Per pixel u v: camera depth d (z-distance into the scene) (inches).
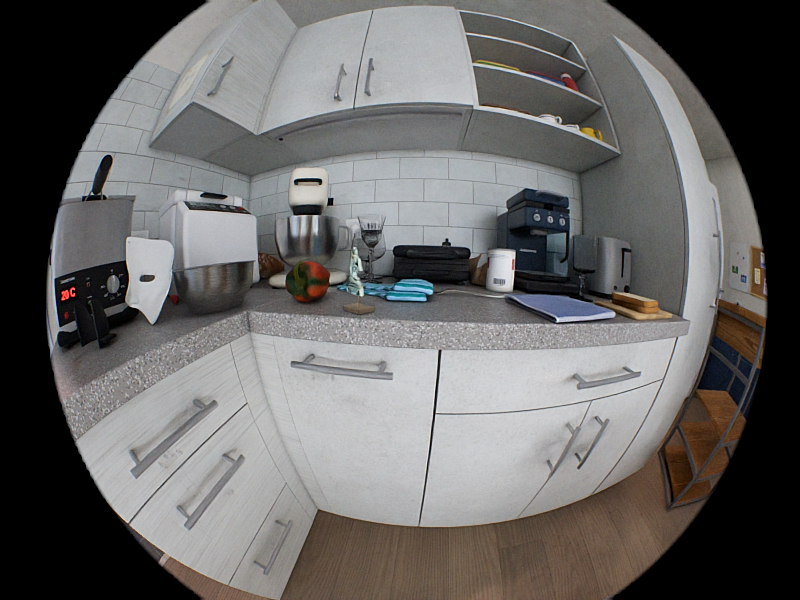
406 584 11.56
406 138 26.82
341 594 8.57
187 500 4.28
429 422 14.28
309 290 13.99
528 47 13.73
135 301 7.23
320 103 18.37
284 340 13.95
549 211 19.34
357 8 16.02
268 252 36.41
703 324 9.50
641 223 16.11
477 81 19.78
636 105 8.36
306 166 32.40
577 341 10.61
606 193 22.10
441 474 15.61
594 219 26.49
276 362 14.55
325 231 21.28
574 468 14.87
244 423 12.15
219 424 9.64
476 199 31.53
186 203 12.71
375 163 31.59
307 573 10.93
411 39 14.89
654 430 13.31
